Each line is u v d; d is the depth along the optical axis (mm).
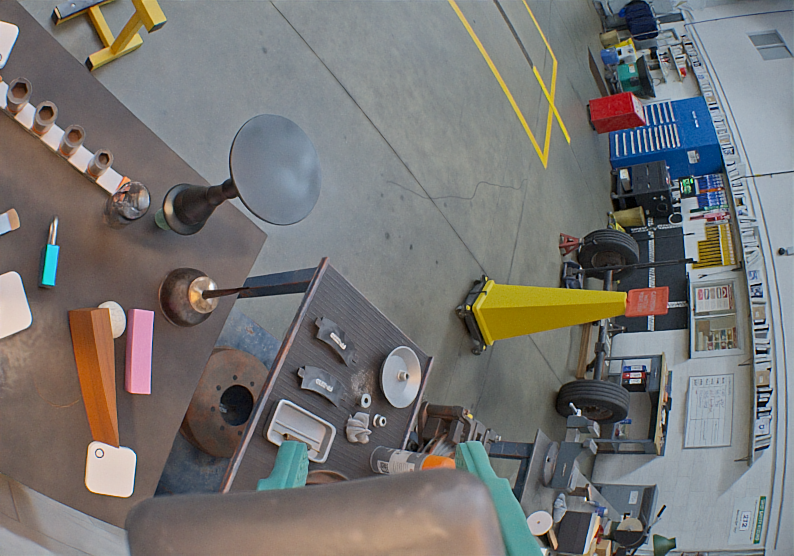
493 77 3827
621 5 10496
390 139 2561
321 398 958
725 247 5891
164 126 1514
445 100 3096
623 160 7439
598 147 6972
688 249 6373
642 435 5247
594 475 5330
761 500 3600
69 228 434
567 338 4617
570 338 4700
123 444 456
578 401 3870
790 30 6919
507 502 147
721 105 7412
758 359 4482
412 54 2840
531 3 5352
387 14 2673
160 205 532
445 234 2903
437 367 2706
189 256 561
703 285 5930
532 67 4784
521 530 131
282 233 1924
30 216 395
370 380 1081
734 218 6030
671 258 6488
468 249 3112
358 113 2368
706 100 7379
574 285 4490
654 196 6689
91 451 414
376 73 2522
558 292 2682
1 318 351
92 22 1248
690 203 6796
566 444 1663
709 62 8237
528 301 2717
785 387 4164
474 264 3155
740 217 5736
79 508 391
